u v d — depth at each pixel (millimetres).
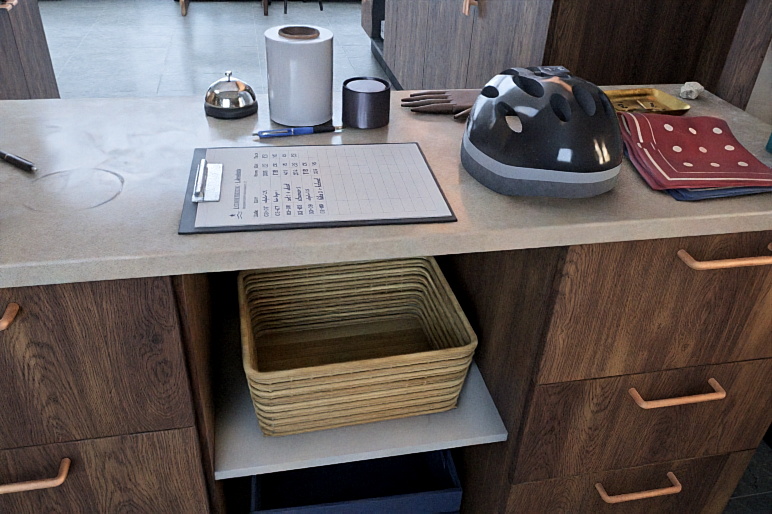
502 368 1035
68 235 693
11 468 821
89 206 747
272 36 922
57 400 776
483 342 1117
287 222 728
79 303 709
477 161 839
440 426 1036
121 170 828
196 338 840
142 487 889
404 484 1387
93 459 841
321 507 1116
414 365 970
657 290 880
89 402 788
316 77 935
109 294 710
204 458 908
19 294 688
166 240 693
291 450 982
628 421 1031
